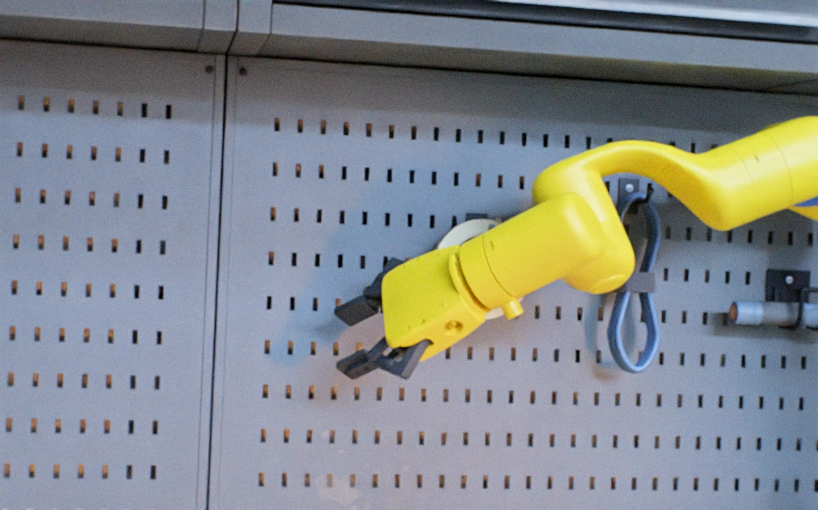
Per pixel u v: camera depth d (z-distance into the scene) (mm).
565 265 1347
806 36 1447
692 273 1639
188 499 1536
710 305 1645
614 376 1625
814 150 1428
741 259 1650
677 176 1438
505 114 1588
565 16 1397
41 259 1496
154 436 1527
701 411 1648
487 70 1585
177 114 1518
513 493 1607
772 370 1663
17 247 1568
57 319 1502
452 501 1594
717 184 1415
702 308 1643
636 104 1618
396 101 1564
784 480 1671
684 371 1642
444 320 1387
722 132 1639
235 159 1532
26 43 1485
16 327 1494
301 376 1555
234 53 1519
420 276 1426
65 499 1511
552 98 1598
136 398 1521
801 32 1446
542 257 1343
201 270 1529
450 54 1451
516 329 1600
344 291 1561
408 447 1581
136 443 1523
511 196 1593
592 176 1424
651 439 1637
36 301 1497
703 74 1524
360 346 1647
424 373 1582
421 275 1426
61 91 1494
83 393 1510
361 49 1445
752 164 1422
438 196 1577
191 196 1524
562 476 1618
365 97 1557
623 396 1628
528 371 1605
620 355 1564
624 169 1462
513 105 1590
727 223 1435
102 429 1516
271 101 1537
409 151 1569
